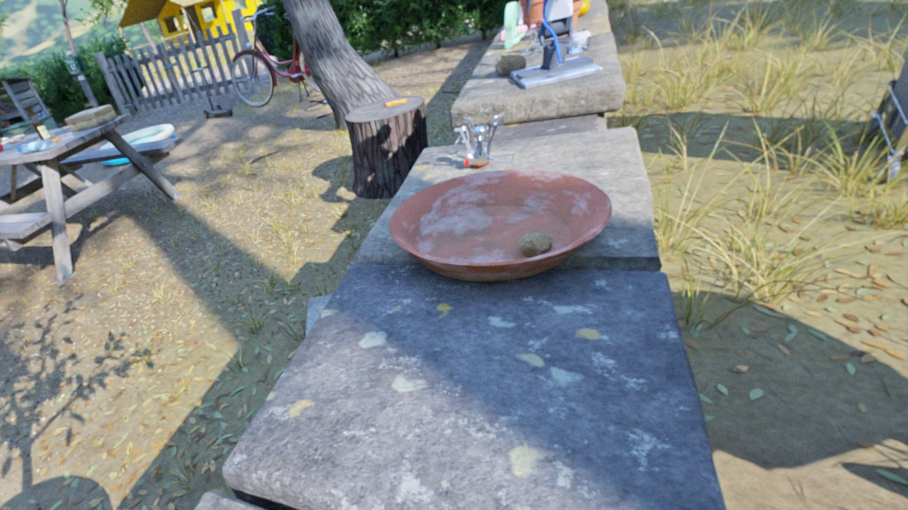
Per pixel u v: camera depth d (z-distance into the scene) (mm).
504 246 668
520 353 508
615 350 478
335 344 602
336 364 570
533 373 481
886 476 940
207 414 1589
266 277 2265
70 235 3635
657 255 584
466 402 473
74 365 2063
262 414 533
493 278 604
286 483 450
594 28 1699
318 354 594
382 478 427
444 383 501
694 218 1617
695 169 2069
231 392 1649
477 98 1353
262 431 512
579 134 953
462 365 516
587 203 646
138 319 2255
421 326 588
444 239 727
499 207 765
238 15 6453
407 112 2415
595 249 626
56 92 9580
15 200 3698
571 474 385
